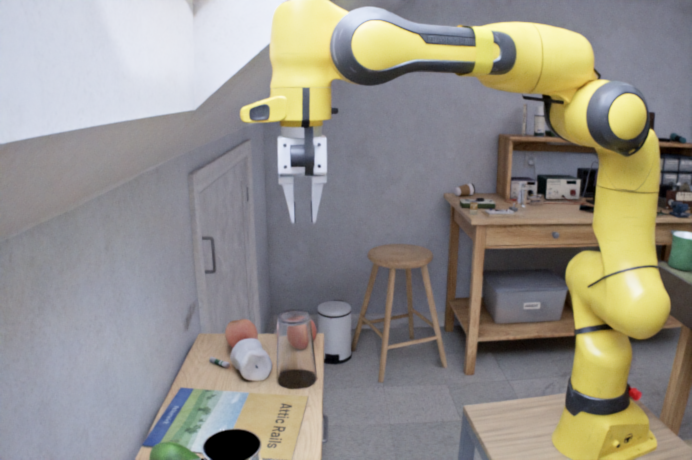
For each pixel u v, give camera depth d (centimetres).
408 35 64.4
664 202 253.5
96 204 77.1
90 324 73.8
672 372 141.6
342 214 293.1
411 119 281.6
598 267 90.8
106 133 53.1
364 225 295.3
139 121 60.1
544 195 275.7
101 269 78.7
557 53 73.4
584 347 92.4
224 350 124.1
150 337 100.5
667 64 278.5
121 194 87.4
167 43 68.0
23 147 35.6
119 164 73.7
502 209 242.5
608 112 71.6
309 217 292.7
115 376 81.9
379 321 280.8
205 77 82.9
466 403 231.3
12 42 31.8
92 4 44.2
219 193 170.3
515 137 264.8
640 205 81.2
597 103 72.8
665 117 286.6
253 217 232.8
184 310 126.0
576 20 270.8
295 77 71.4
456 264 293.5
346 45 63.3
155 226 105.8
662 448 94.5
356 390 243.7
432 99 279.3
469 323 248.7
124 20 52.3
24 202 48.3
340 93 276.5
